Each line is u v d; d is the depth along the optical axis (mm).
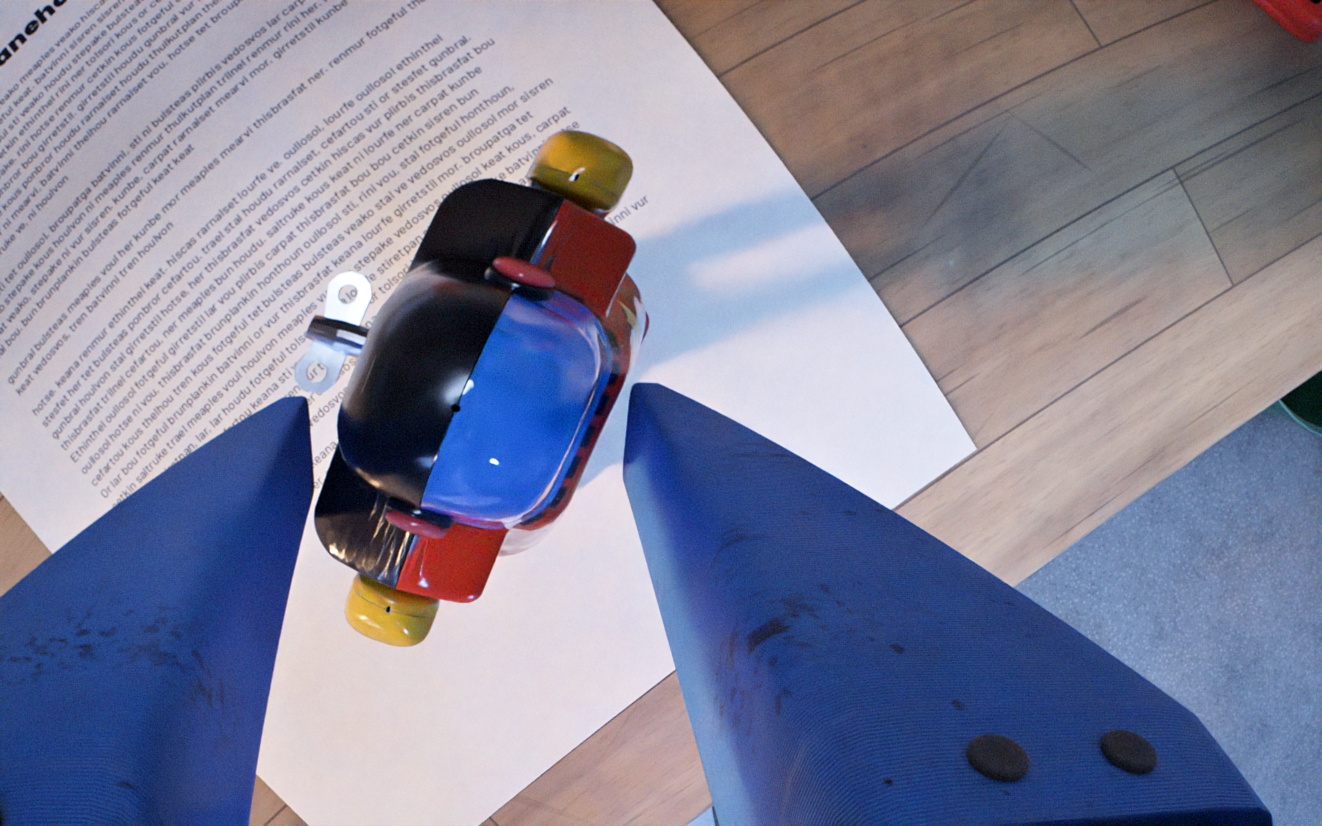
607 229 114
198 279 196
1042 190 231
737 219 221
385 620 134
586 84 197
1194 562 1299
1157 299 251
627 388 237
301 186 192
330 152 190
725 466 106
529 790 282
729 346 237
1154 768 72
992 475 268
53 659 64
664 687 277
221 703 77
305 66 177
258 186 189
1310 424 863
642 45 194
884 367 247
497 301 99
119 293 191
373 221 202
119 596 72
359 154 192
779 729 76
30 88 154
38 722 58
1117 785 69
